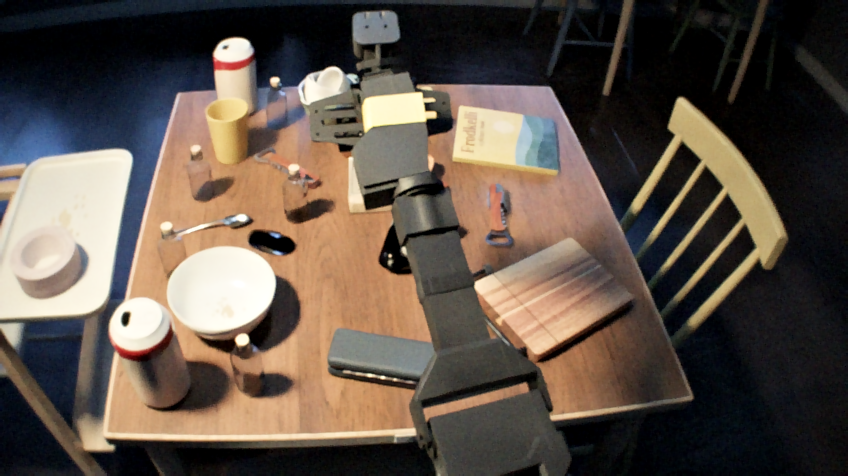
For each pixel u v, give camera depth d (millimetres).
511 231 1077
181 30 3068
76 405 1227
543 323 915
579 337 926
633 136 2627
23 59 2860
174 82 2708
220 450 1526
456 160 1197
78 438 1172
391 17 678
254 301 919
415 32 3138
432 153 1213
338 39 3040
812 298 2017
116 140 2393
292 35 3052
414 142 557
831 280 2088
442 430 462
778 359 1819
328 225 1060
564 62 3035
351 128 696
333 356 834
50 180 1112
